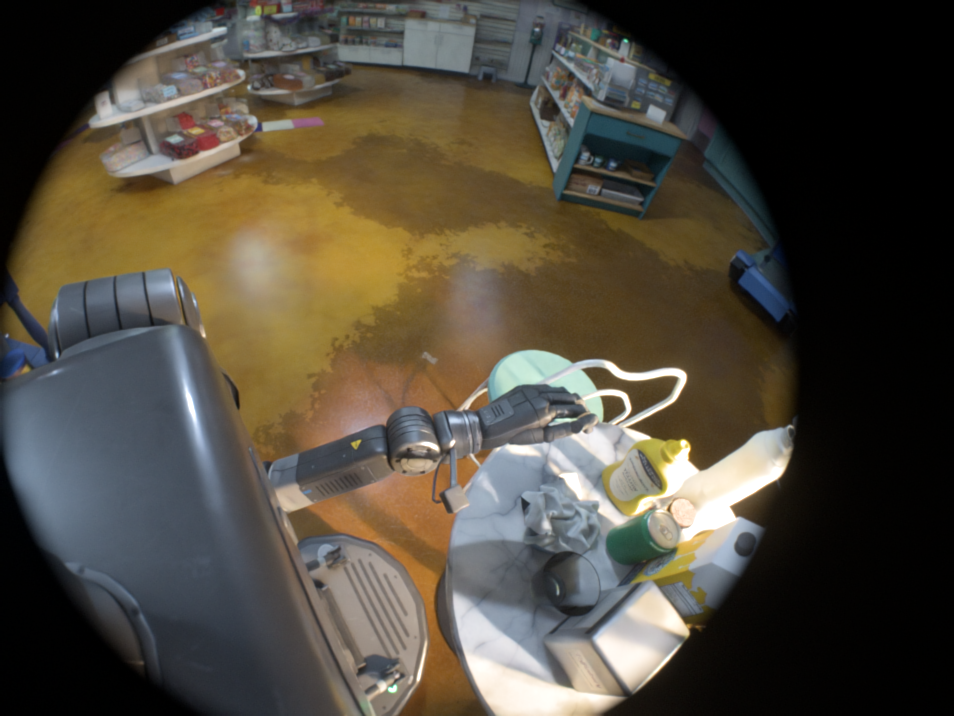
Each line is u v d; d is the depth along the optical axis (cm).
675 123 541.4
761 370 185.6
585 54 348.2
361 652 81.8
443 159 327.6
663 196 326.8
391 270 215.9
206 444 13.2
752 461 44.2
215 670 8.7
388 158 320.9
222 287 197.8
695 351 190.7
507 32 536.6
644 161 275.7
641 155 272.7
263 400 154.1
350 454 45.3
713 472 52.4
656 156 262.8
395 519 127.0
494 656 45.8
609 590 46.7
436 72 587.1
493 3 502.6
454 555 54.4
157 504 11.5
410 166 312.2
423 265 221.0
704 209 322.7
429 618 107.8
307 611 11.6
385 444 45.2
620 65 207.0
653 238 268.1
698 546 41.0
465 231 248.7
